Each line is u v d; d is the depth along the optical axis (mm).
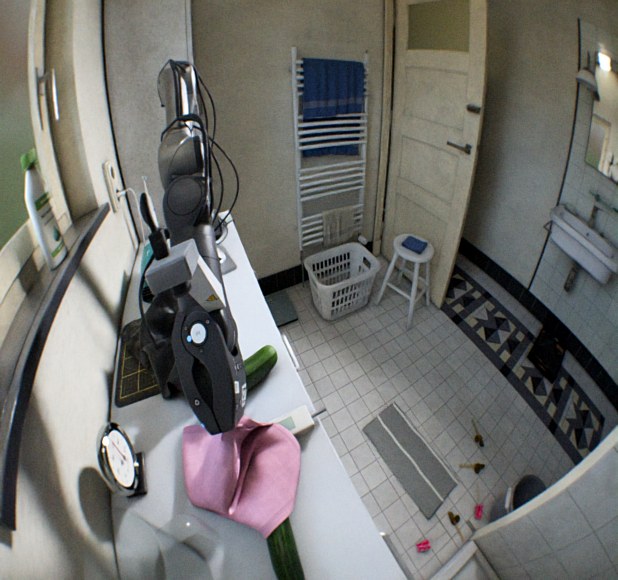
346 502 307
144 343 444
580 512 265
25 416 127
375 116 1694
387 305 1906
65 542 113
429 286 1786
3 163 159
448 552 737
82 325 363
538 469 881
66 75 292
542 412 1120
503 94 1445
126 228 752
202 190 292
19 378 135
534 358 1378
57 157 379
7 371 134
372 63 1462
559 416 1059
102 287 493
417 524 864
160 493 292
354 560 246
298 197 1658
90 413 311
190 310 270
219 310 275
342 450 1162
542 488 654
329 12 1159
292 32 1154
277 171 1582
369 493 999
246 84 1214
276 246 1853
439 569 689
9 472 67
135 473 293
